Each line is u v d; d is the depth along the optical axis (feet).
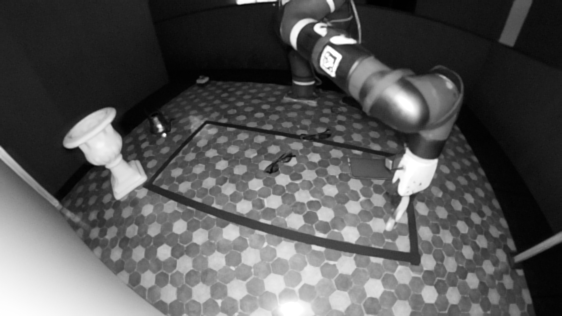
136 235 1.583
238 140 2.643
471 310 0.921
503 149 6.365
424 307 1.056
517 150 5.414
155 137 2.809
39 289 0.315
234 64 13.611
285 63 12.589
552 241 0.720
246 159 2.361
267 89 3.880
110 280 1.020
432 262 1.315
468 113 8.976
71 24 4.966
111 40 7.446
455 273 1.191
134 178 2.022
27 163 3.867
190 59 14.116
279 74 12.309
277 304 1.215
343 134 2.684
